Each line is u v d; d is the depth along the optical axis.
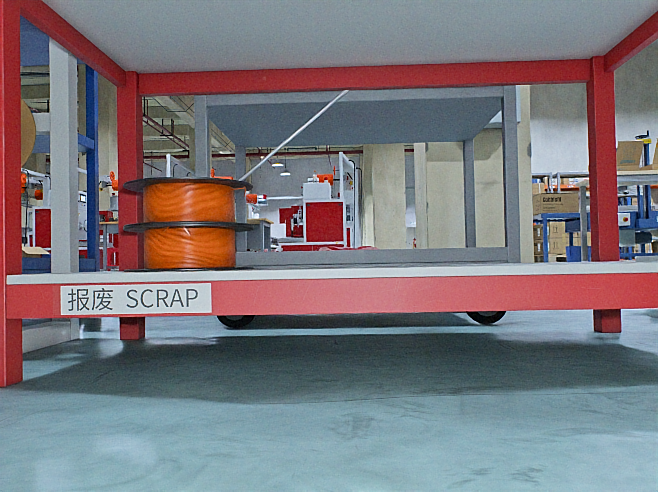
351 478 0.403
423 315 1.615
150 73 1.225
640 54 13.351
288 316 1.666
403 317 1.568
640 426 0.513
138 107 1.223
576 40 1.089
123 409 0.611
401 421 0.545
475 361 0.861
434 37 1.061
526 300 0.716
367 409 0.592
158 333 1.303
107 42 1.055
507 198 1.322
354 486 0.388
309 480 0.401
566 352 0.928
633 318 1.427
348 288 0.725
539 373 0.761
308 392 0.675
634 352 0.915
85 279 0.741
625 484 0.383
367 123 1.562
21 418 0.582
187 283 0.734
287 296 0.728
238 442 0.490
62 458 0.457
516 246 1.319
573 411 0.568
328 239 9.591
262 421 0.554
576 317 1.479
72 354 1.010
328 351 0.987
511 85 1.328
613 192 1.166
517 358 0.880
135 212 1.204
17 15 0.782
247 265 1.346
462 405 0.600
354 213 10.888
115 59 1.142
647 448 0.454
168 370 0.836
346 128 1.615
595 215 1.178
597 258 1.172
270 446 0.477
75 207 1.235
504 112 1.328
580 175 11.669
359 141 1.791
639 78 13.340
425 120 1.541
